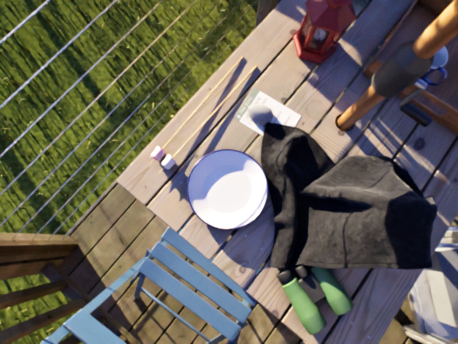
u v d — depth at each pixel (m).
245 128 0.784
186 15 1.751
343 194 0.641
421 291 1.261
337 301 0.652
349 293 0.700
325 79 0.823
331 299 0.658
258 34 0.849
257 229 0.727
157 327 1.338
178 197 0.739
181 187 0.744
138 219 1.441
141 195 0.737
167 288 0.914
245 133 0.781
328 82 0.821
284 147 0.747
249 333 1.343
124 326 1.335
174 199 0.737
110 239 1.417
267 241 0.721
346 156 0.775
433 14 0.875
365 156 0.741
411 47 0.489
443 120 0.786
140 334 1.330
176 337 1.331
